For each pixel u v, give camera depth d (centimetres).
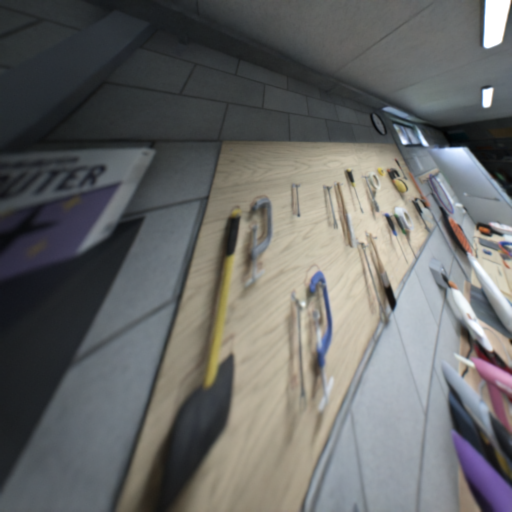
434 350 65.5
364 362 48.1
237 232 39.1
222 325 31.2
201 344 31.1
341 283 52.8
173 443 24.4
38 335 16.2
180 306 31.4
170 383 28.1
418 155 195.8
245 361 33.5
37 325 15.5
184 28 56.3
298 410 35.3
